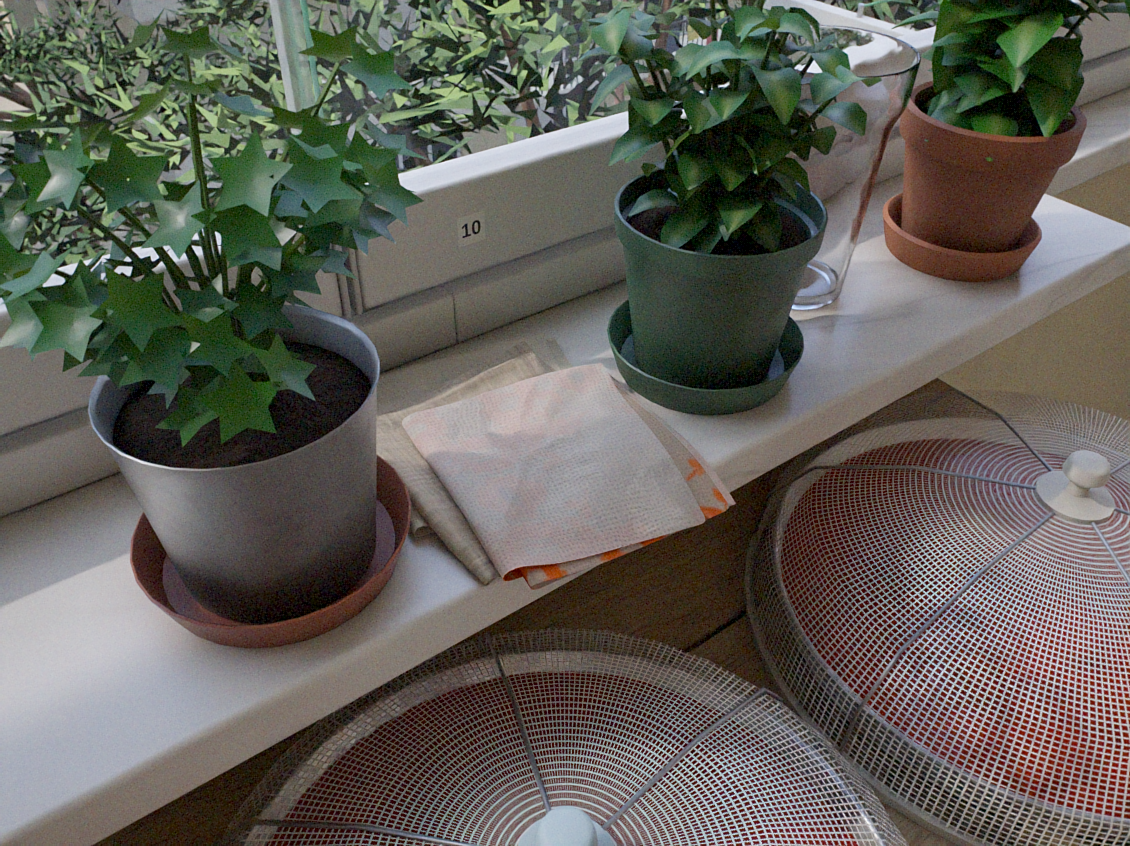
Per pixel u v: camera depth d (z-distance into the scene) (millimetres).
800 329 592
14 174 324
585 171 572
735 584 667
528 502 452
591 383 521
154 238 285
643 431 495
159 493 350
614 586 664
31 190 297
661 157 604
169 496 349
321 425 375
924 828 529
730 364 510
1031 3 548
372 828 417
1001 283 638
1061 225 705
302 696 389
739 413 525
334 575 402
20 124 331
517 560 421
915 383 585
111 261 363
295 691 385
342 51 349
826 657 590
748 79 453
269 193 275
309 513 368
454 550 435
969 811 537
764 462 522
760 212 474
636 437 491
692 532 706
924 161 612
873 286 633
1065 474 563
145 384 399
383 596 421
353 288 516
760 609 621
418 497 450
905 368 567
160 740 364
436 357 565
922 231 642
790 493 683
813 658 571
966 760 502
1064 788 485
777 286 480
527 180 549
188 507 351
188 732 367
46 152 296
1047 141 570
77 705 376
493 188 537
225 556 371
